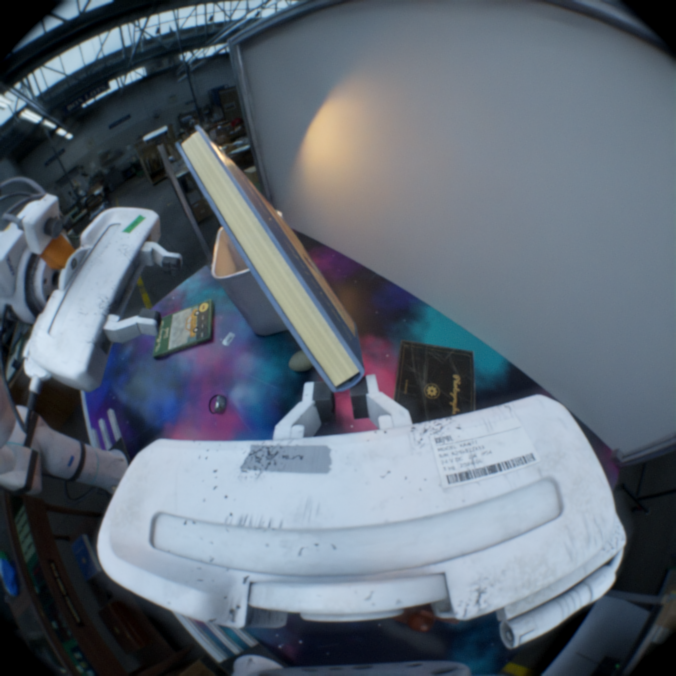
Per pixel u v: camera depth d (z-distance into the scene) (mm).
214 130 3706
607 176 211
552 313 500
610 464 466
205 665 474
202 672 407
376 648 307
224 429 662
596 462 53
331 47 353
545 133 254
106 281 150
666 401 268
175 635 616
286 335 824
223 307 915
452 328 801
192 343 814
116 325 148
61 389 1338
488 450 74
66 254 123
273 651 299
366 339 798
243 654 270
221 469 82
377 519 62
